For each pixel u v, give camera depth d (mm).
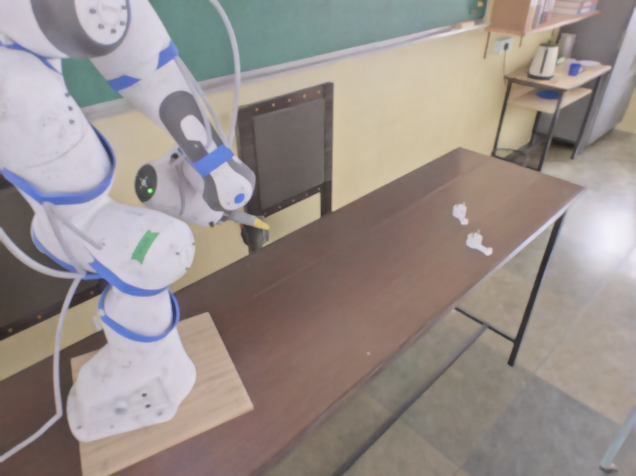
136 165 1607
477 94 3159
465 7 2609
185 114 669
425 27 2423
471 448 1729
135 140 1569
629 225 3030
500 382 1979
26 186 527
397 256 1233
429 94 2738
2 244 1263
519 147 4107
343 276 1162
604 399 1912
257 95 1853
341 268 1189
